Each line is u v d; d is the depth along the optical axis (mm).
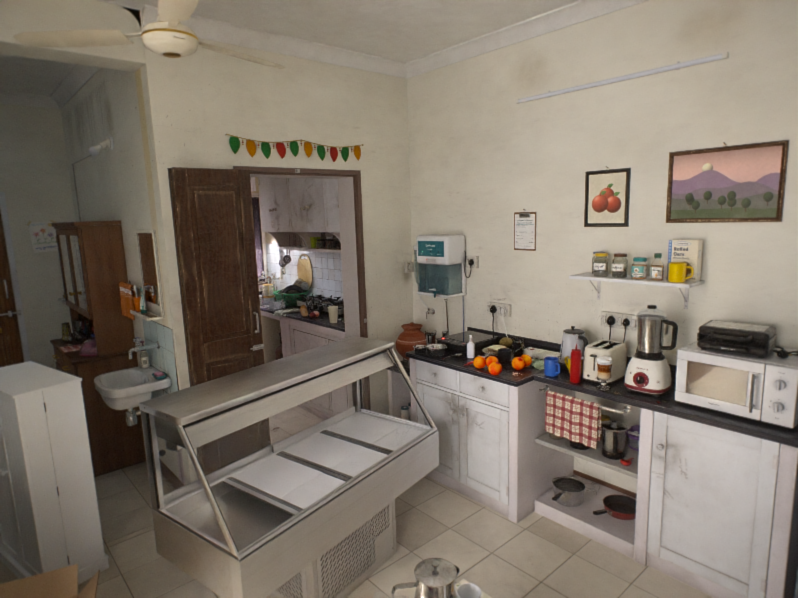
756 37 2318
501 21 3092
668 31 2583
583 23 2902
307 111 3464
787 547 2099
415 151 4038
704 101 2506
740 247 2474
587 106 2948
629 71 2750
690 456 2349
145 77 2830
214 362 3080
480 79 3482
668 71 2607
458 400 3189
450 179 3803
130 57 2740
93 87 3693
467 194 3701
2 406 2436
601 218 2967
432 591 1171
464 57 3540
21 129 4486
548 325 3338
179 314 3048
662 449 2407
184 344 3086
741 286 2492
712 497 2301
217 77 3050
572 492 2940
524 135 3284
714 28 2434
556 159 3138
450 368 3162
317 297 5175
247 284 3161
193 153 3005
